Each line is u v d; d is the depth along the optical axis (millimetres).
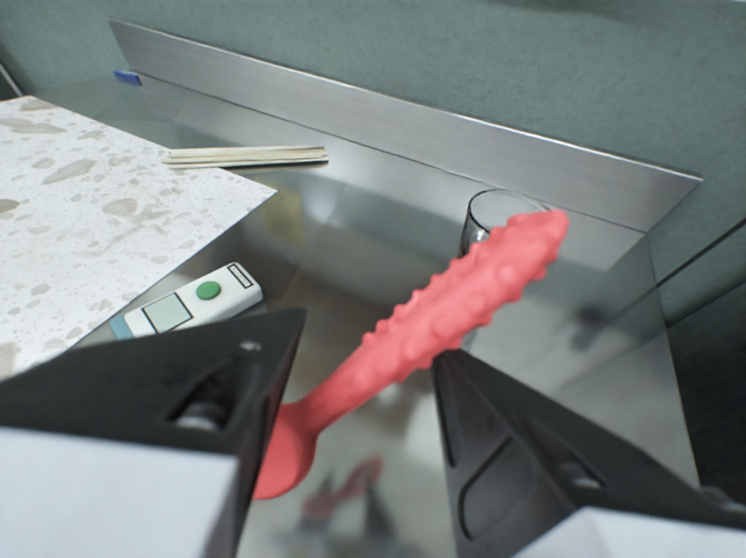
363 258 368
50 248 333
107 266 324
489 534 54
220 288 288
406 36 435
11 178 403
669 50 340
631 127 397
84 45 729
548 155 438
